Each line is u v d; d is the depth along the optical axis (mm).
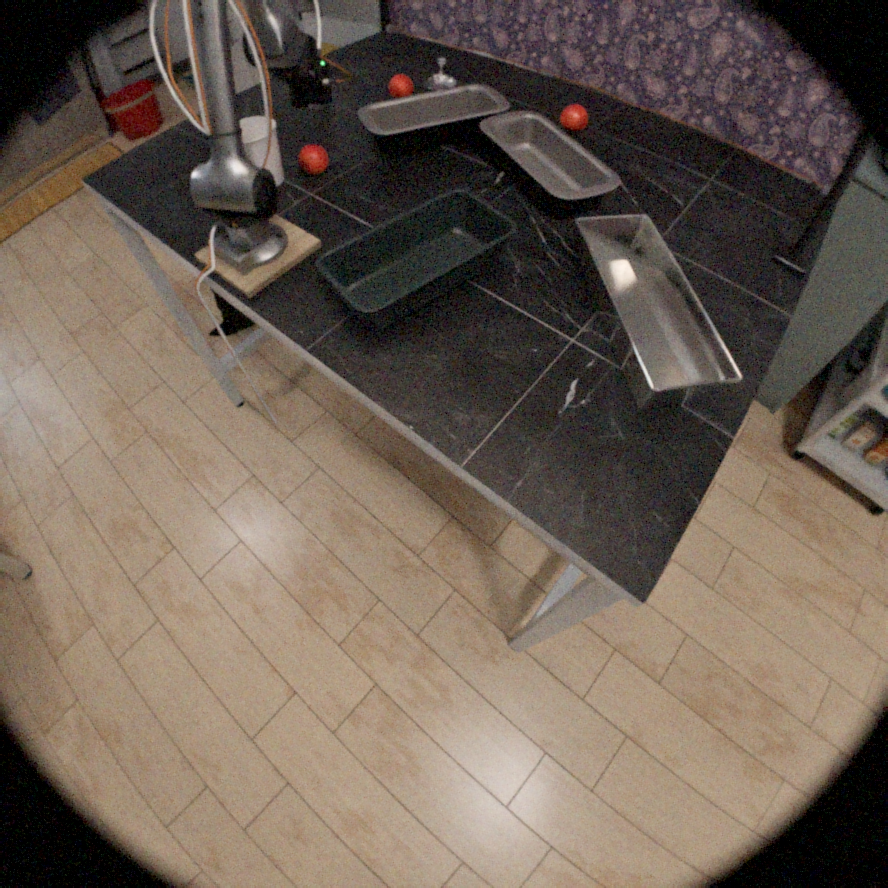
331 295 681
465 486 1507
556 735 1148
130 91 2574
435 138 863
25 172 2467
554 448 549
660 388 502
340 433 1613
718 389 535
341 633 1285
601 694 1195
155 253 2134
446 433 561
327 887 968
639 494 518
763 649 1232
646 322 648
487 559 1387
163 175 873
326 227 763
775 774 1060
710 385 517
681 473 530
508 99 1001
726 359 529
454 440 556
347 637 1280
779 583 1326
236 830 1030
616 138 913
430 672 1233
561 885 966
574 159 792
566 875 978
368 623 1299
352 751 1134
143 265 1088
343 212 784
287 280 699
